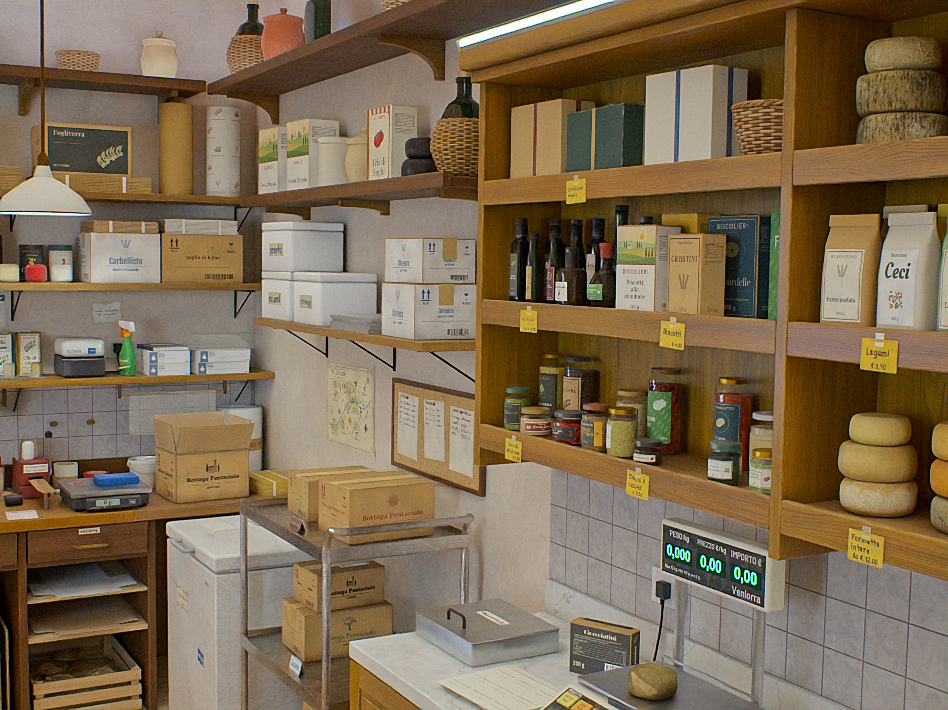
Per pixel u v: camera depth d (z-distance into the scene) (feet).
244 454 15.499
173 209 16.806
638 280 8.380
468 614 9.864
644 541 9.448
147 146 16.559
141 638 15.223
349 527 11.237
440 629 9.570
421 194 12.011
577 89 10.076
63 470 15.863
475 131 10.852
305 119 14.077
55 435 16.202
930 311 6.279
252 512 12.444
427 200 12.611
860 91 6.606
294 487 12.540
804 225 6.927
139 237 15.728
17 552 14.051
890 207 6.993
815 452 7.109
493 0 10.214
